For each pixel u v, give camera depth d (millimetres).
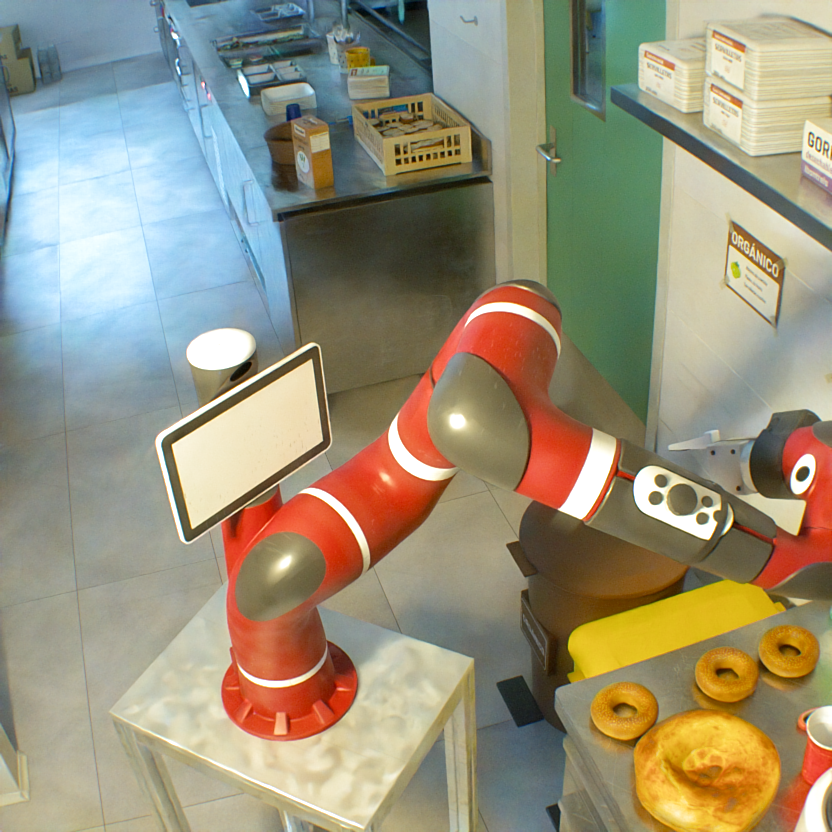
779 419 1182
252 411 1267
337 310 3494
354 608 3023
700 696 1553
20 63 7707
